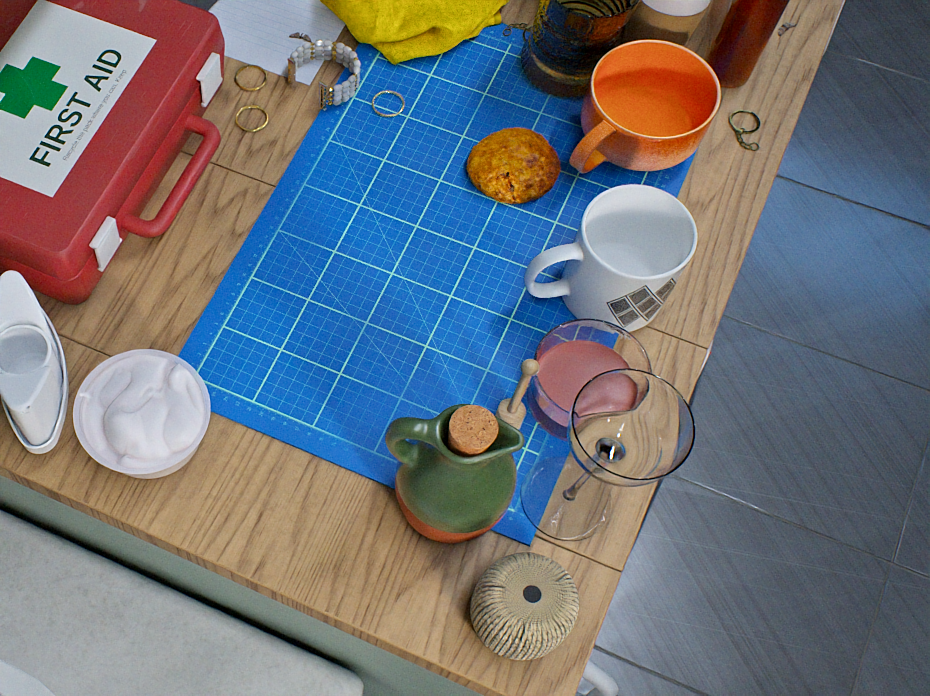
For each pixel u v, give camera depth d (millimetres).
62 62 1056
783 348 2077
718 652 1866
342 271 1050
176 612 1073
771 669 1852
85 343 1034
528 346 1013
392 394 1000
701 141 1050
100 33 1068
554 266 1044
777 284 2129
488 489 859
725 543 1938
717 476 1985
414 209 1074
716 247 1049
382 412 993
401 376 1006
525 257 1049
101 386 967
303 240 1065
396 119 1116
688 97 1083
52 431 989
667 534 1948
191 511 967
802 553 1926
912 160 2227
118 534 1030
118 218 1031
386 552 946
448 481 853
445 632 918
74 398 1013
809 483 1974
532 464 969
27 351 1013
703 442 2011
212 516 964
